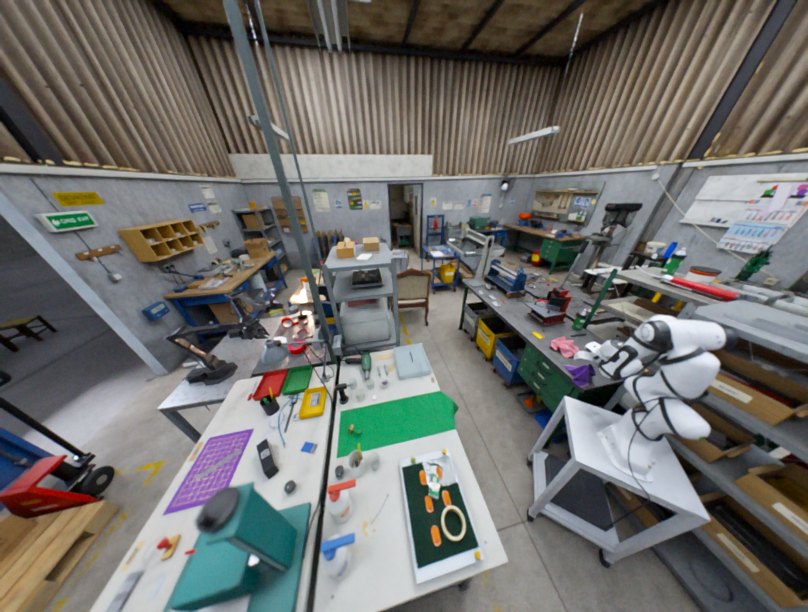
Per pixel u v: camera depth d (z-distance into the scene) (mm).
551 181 5375
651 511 1292
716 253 2997
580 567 1212
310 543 760
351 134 4642
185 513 840
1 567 1177
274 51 3838
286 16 3361
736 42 2690
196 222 3244
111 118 2328
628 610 1091
